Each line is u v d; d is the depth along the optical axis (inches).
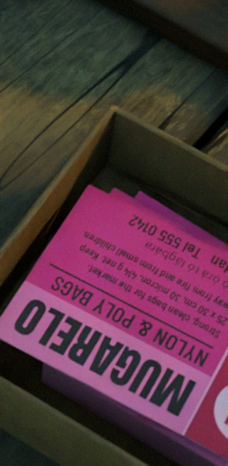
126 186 17.60
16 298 15.59
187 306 15.77
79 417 15.71
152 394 15.09
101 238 16.17
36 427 14.89
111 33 19.19
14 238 15.51
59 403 15.78
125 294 15.77
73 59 18.85
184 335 15.55
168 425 14.90
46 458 15.49
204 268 16.09
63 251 16.02
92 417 15.72
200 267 16.09
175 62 19.00
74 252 16.02
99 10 19.40
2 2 19.28
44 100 18.39
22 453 15.49
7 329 15.36
